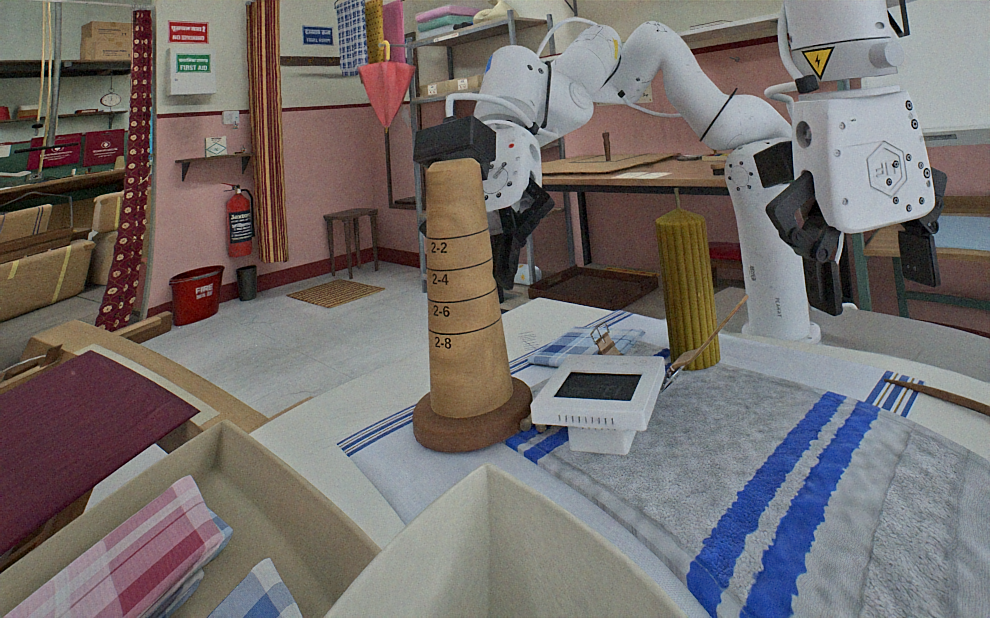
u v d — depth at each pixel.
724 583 0.298
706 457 0.380
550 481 0.377
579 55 0.849
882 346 0.787
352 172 4.255
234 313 3.185
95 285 4.542
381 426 0.469
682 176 1.881
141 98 3.267
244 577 0.365
